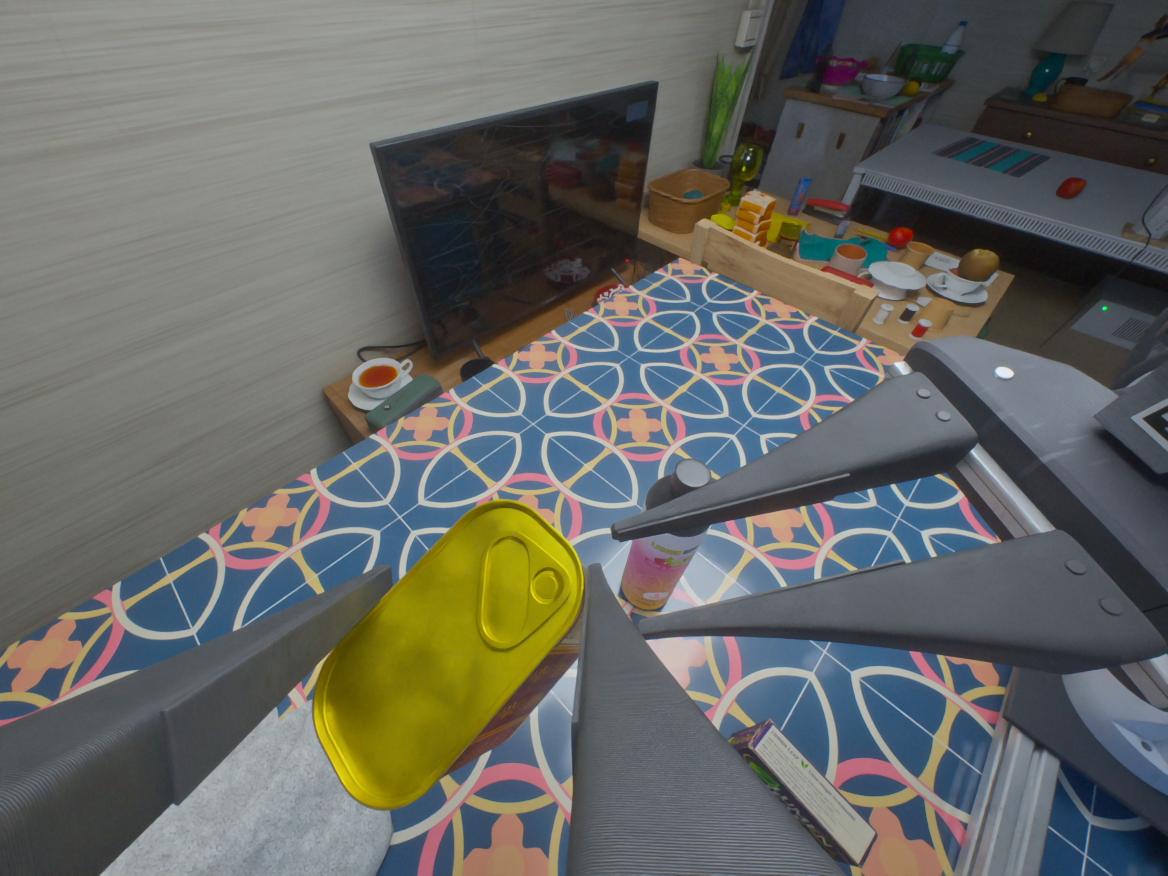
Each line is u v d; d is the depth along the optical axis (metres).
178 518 0.954
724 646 0.420
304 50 0.675
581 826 0.053
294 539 0.482
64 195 0.586
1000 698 0.395
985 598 0.120
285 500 0.514
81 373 0.703
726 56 1.365
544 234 1.013
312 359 0.968
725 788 0.056
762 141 3.238
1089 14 1.995
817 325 0.770
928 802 0.346
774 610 0.131
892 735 0.375
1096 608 0.114
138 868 0.270
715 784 0.057
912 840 0.331
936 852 0.327
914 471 0.158
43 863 0.061
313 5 0.653
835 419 0.162
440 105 0.859
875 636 0.124
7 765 0.064
